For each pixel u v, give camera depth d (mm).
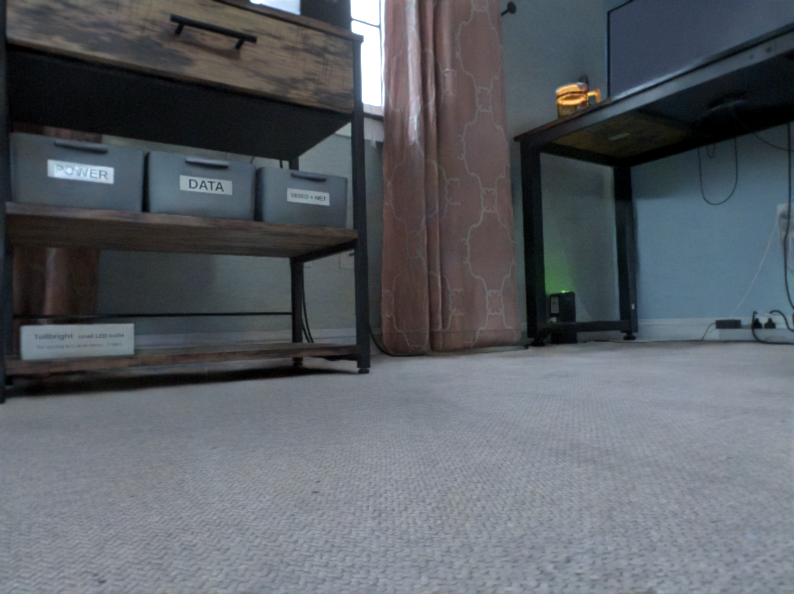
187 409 646
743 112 1764
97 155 840
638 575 200
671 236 2179
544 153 2006
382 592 193
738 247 1972
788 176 1787
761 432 434
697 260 2094
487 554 222
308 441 448
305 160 1622
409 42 1667
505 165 1909
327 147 1663
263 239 1043
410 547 231
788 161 1788
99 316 1098
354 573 208
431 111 1674
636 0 2043
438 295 1643
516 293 1898
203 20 914
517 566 210
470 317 1810
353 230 1051
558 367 1068
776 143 1870
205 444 448
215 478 345
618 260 2236
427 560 217
